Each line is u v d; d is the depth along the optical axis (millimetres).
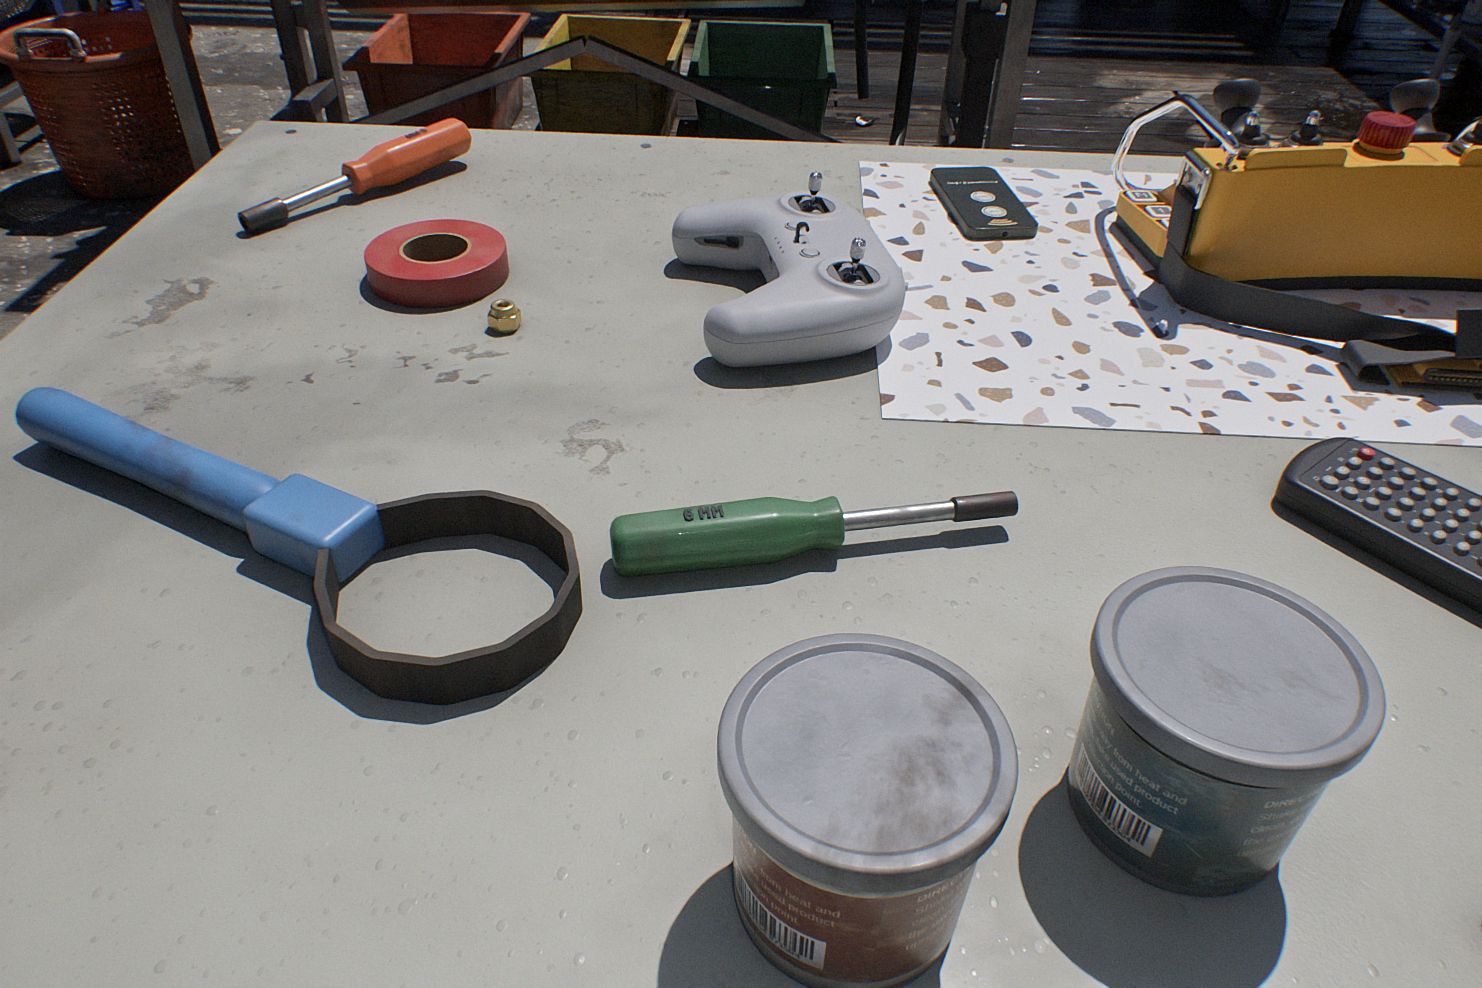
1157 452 546
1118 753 337
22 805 369
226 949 331
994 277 692
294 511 454
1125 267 707
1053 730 404
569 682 418
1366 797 383
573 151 850
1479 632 450
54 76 2589
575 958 331
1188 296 658
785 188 801
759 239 662
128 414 554
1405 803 382
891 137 3092
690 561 455
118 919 338
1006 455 541
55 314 633
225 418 553
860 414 568
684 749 394
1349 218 656
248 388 575
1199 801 321
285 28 3038
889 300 593
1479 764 396
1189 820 328
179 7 2314
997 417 566
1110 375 601
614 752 392
